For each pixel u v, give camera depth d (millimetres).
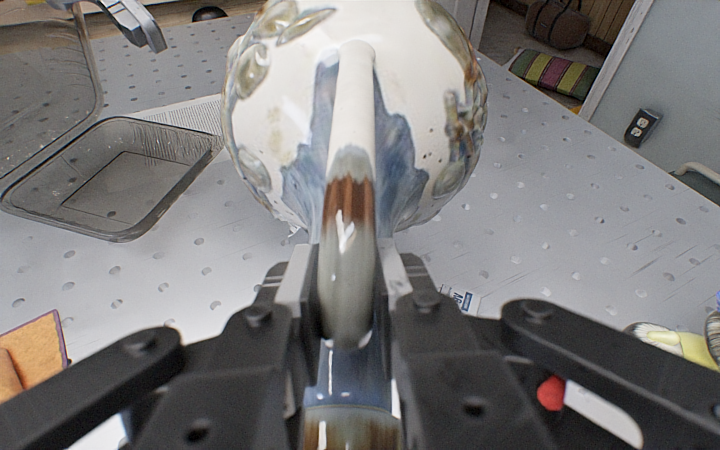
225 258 456
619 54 1310
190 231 484
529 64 2247
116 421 336
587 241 477
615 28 2477
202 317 404
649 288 431
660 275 443
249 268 447
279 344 59
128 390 53
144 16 179
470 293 405
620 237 482
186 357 64
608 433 62
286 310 69
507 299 421
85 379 53
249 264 450
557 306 65
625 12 2391
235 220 498
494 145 610
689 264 454
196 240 477
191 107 680
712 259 459
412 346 57
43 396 51
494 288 430
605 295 425
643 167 576
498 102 697
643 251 467
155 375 57
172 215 503
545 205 521
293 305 75
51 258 455
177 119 654
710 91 1126
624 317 407
